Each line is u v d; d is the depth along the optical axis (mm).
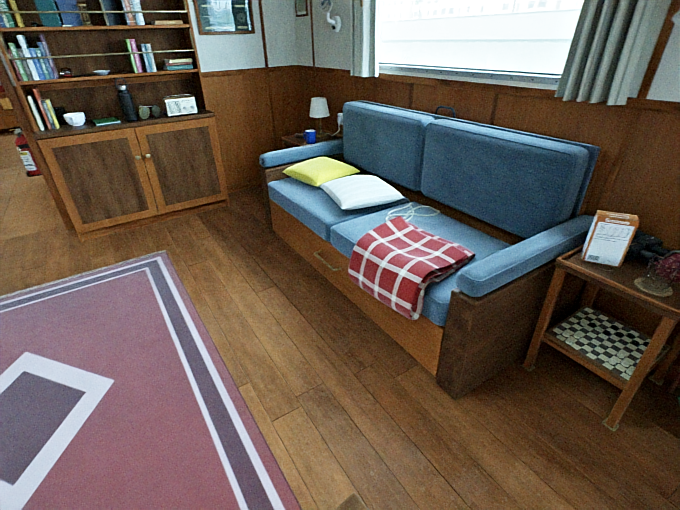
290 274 2345
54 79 2415
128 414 1499
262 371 1675
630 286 1230
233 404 1525
